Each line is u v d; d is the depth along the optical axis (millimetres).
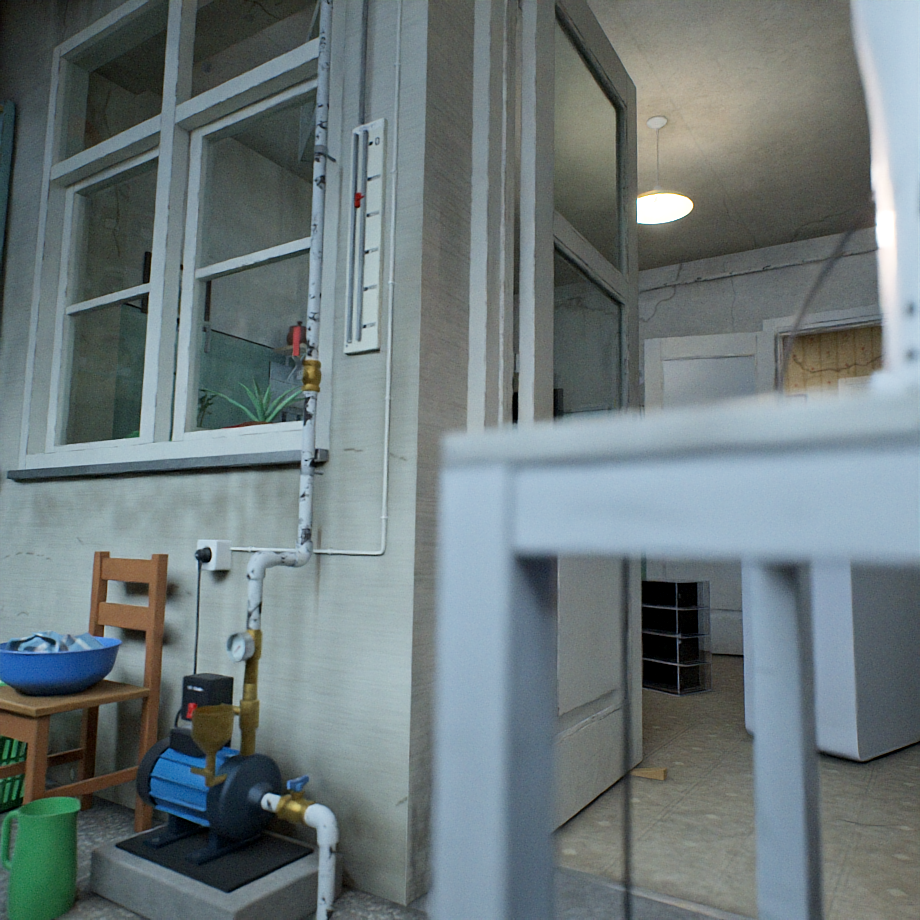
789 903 586
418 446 1443
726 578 4560
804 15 2692
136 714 1824
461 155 1628
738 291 4842
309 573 1557
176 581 1793
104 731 1888
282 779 1538
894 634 2465
